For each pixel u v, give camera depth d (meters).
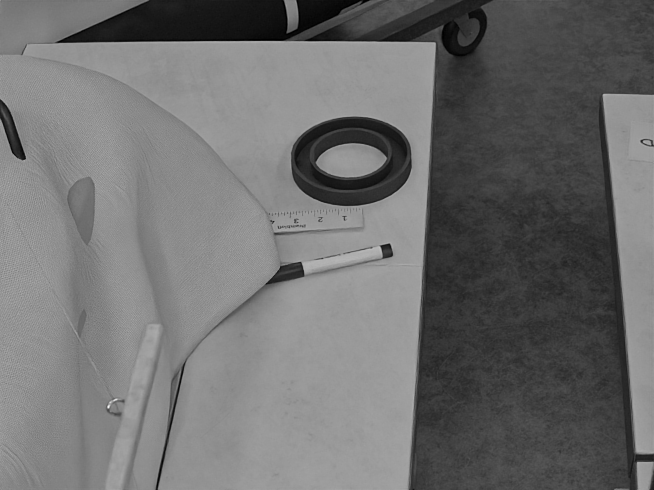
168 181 1.179
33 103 1.061
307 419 1.181
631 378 1.192
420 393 2.189
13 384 0.899
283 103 1.532
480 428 2.126
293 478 1.133
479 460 2.078
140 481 1.099
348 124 1.477
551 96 2.770
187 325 1.242
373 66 1.576
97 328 1.094
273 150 1.468
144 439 1.100
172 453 1.160
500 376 2.205
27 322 0.941
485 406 2.159
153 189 1.162
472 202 2.534
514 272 2.386
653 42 2.902
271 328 1.267
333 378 1.215
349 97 1.533
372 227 1.365
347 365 1.226
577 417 2.129
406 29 2.652
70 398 0.942
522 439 2.103
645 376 1.192
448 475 2.060
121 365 1.101
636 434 1.143
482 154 2.640
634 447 1.134
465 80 2.829
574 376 2.194
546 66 2.852
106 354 1.097
